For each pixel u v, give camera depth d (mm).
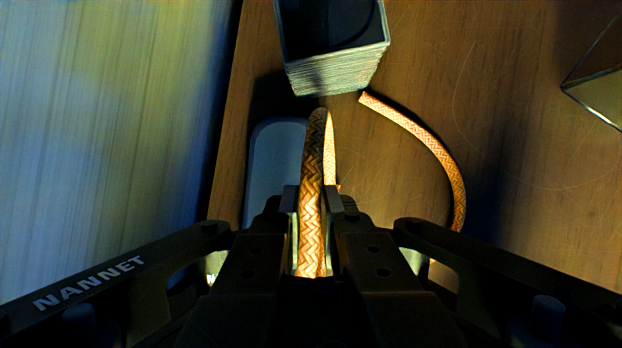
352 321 54
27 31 192
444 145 274
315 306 58
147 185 346
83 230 264
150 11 303
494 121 271
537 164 269
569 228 267
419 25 276
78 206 254
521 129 270
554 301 58
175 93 372
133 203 326
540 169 269
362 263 62
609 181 265
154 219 372
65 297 59
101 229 285
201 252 82
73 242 255
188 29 377
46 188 223
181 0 352
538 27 270
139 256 74
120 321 67
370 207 277
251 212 244
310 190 129
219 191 286
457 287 272
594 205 265
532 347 57
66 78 224
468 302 74
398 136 277
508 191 270
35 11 195
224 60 502
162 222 392
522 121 270
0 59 180
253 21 286
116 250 312
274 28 285
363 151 278
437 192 274
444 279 273
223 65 501
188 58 389
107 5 250
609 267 264
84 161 253
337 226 91
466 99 273
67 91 227
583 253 266
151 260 73
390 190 277
